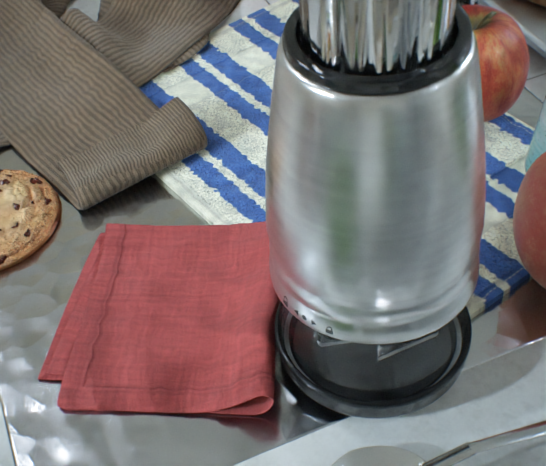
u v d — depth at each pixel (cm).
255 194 51.5
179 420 41.5
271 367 41.1
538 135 48.7
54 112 58.0
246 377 41.1
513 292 45.4
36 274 48.9
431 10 27.9
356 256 32.7
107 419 41.9
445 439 39.8
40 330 46.1
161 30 64.0
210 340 44.1
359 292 33.9
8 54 63.5
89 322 45.6
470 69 29.9
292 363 40.9
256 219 50.1
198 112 57.5
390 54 28.5
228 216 50.4
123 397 42.3
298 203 32.6
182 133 53.6
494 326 44.0
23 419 42.3
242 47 62.4
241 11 66.6
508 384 41.6
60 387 43.0
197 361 43.3
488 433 39.9
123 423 41.7
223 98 58.4
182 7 64.8
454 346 41.7
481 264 46.4
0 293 48.1
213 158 54.1
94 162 53.7
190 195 51.9
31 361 44.7
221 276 46.8
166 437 41.0
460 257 34.2
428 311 35.2
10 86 60.6
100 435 41.3
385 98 28.8
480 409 40.8
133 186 53.5
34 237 50.1
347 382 41.3
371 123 29.2
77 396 42.6
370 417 39.7
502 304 44.9
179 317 45.3
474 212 33.6
